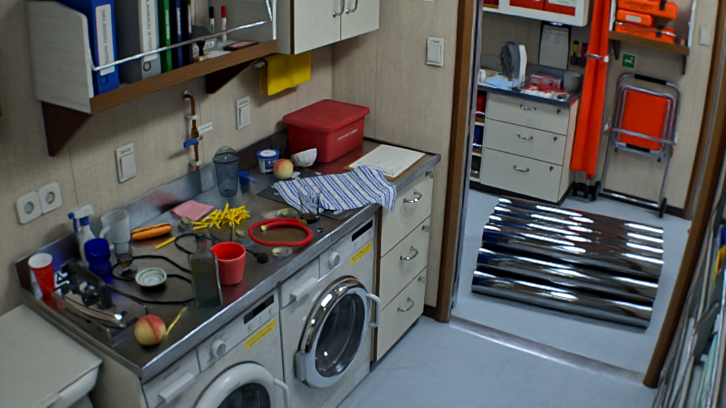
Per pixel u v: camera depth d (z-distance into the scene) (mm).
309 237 2111
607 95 4341
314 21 2320
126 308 1726
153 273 1885
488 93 4340
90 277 1630
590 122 4290
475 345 3068
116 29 1687
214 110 2414
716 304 1477
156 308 1743
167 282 1866
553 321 3239
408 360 2965
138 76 1701
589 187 4504
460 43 2646
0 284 1711
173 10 1759
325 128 2619
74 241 1927
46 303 1701
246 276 1915
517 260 3371
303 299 2200
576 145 4343
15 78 1614
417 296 3060
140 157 2139
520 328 3190
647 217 4336
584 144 4342
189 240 2099
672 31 3785
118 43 1702
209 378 1830
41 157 1767
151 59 1704
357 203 2362
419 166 2705
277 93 2730
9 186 1681
